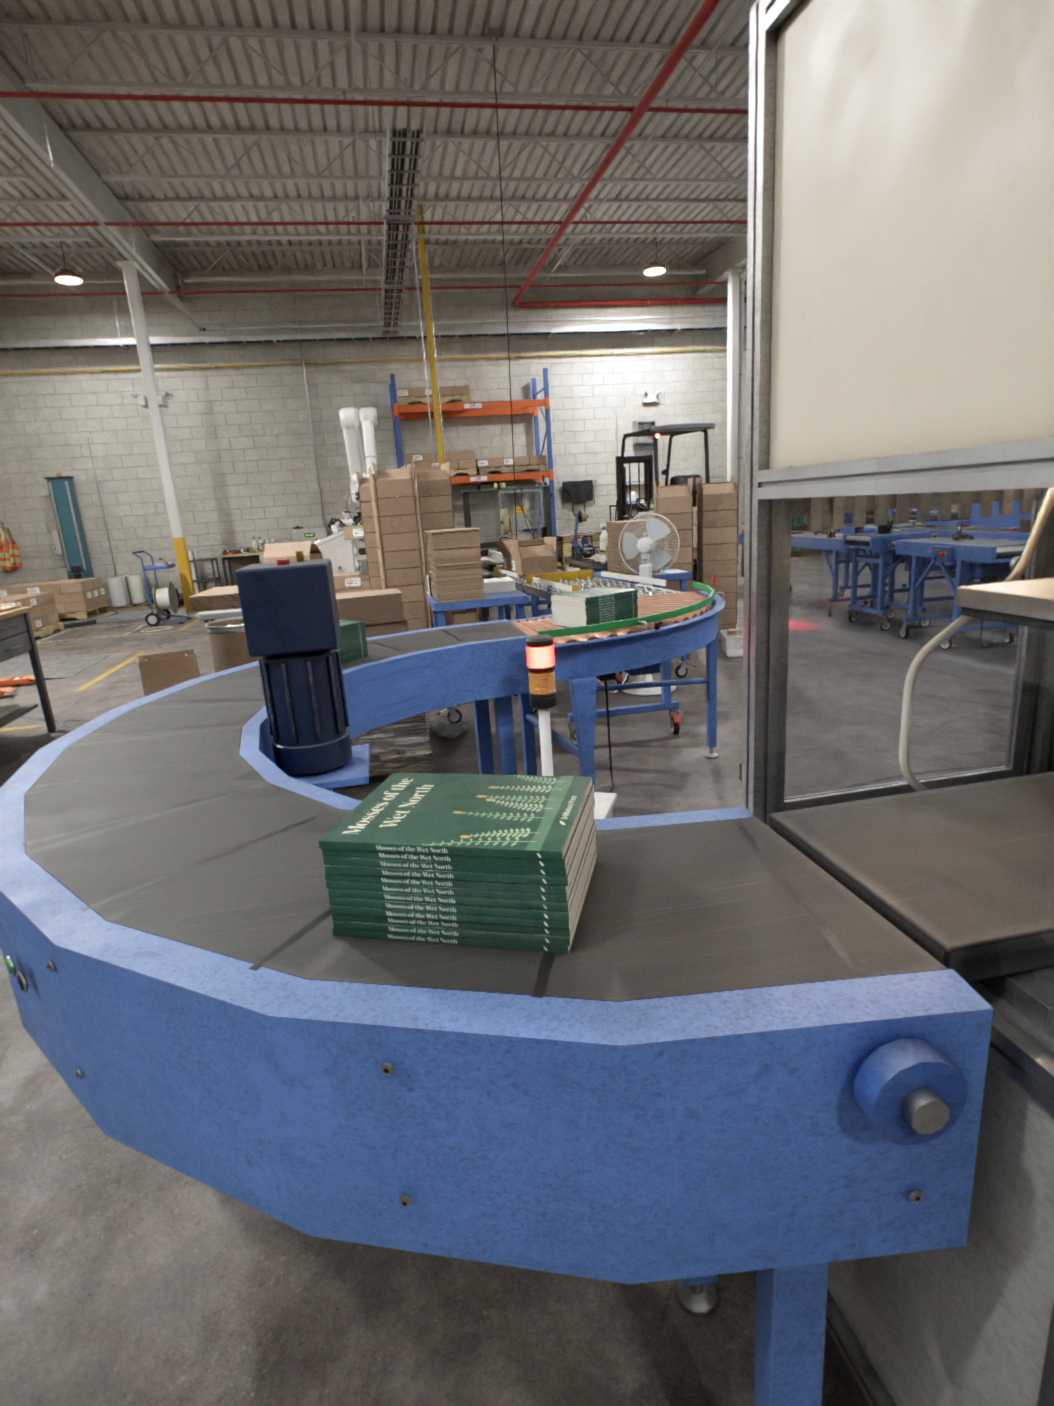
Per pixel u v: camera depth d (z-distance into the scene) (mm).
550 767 1678
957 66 678
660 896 903
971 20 658
